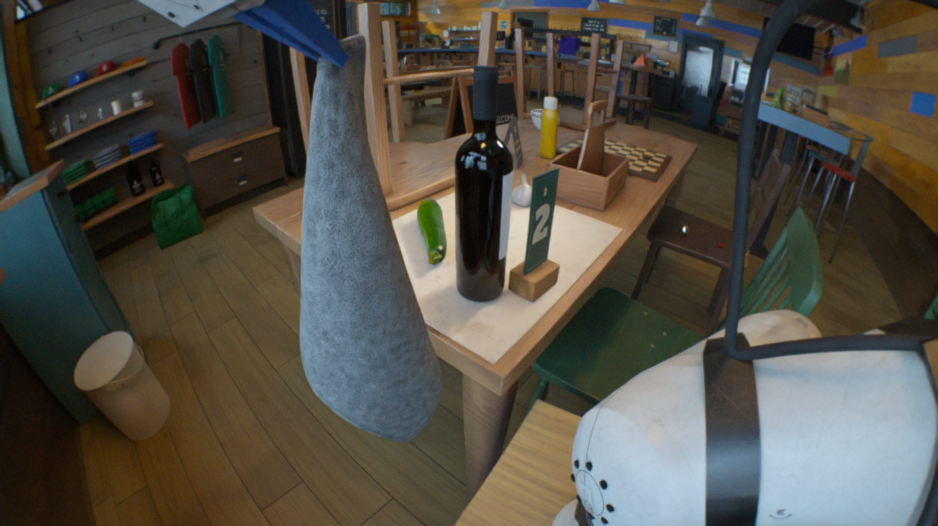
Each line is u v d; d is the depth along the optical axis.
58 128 1.425
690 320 1.578
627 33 7.651
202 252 2.123
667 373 0.186
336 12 2.678
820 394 0.105
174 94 2.126
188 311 1.621
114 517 0.677
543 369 0.814
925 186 1.234
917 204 1.357
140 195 2.091
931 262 1.101
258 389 1.260
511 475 0.493
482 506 0.452
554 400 1.257
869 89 2.337
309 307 0.295
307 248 0.274
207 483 0.897
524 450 0.529
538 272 0.548
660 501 0.136
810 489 0.091
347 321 0.293
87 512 0.616
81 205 1.719
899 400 0.066
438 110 5.836
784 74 5.422
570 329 0.920
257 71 2.614
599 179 0.785
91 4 1.209
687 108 8.772
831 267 1.963
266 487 0.931
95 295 0.958
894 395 0.069
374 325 0.302
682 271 1.927
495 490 0.473
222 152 2.426
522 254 0.661
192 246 2.196
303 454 1.052
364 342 0.305
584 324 0.934
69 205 0.928
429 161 1.024
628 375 0.783
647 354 0.833
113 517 0.675
